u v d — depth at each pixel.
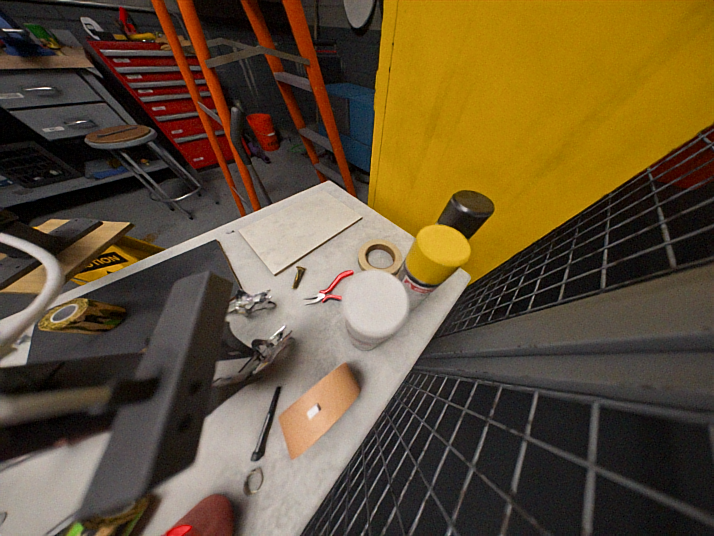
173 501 0.186
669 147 0.170
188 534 0.146
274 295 0.335
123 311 0.290
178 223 1.422
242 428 0.222
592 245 1.525
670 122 0.163
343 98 1.421
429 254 0.168
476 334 0.309
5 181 1.263
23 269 0.317
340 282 0.360
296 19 0.655
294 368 0.265
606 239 0.247
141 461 0.073
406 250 0.424
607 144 0.194
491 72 0.225
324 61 1.556
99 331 0.266
